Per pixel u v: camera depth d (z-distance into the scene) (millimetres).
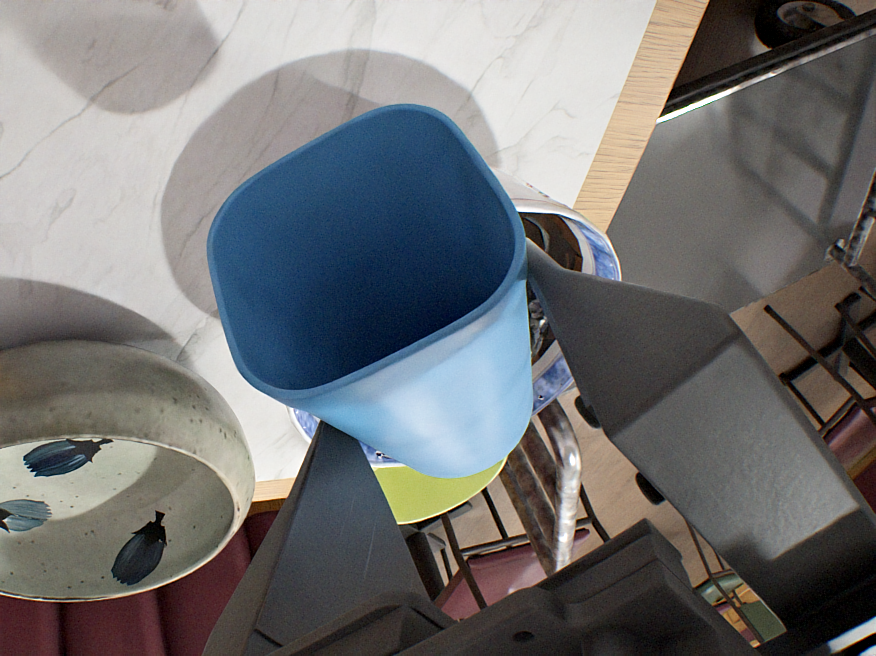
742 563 76
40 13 228
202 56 254
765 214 1061
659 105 306
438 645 74
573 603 69
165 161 286
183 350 372
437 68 274
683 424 69
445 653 72
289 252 175
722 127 894
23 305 328
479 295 190
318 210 169
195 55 253
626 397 74
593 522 1615
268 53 258
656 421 70
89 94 257
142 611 926
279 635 122
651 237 1049
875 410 1558
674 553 67
